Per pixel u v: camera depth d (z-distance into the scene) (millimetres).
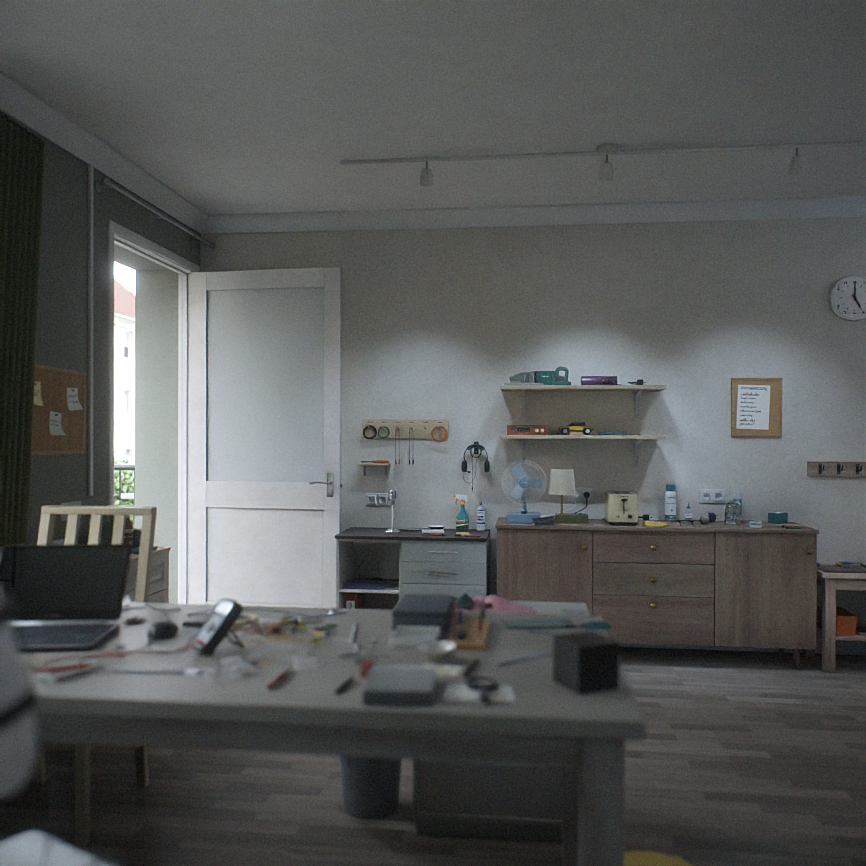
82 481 3882
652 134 3765
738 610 4461
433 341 5089
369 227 5117
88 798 2538
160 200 4632
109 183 3909
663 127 3680
